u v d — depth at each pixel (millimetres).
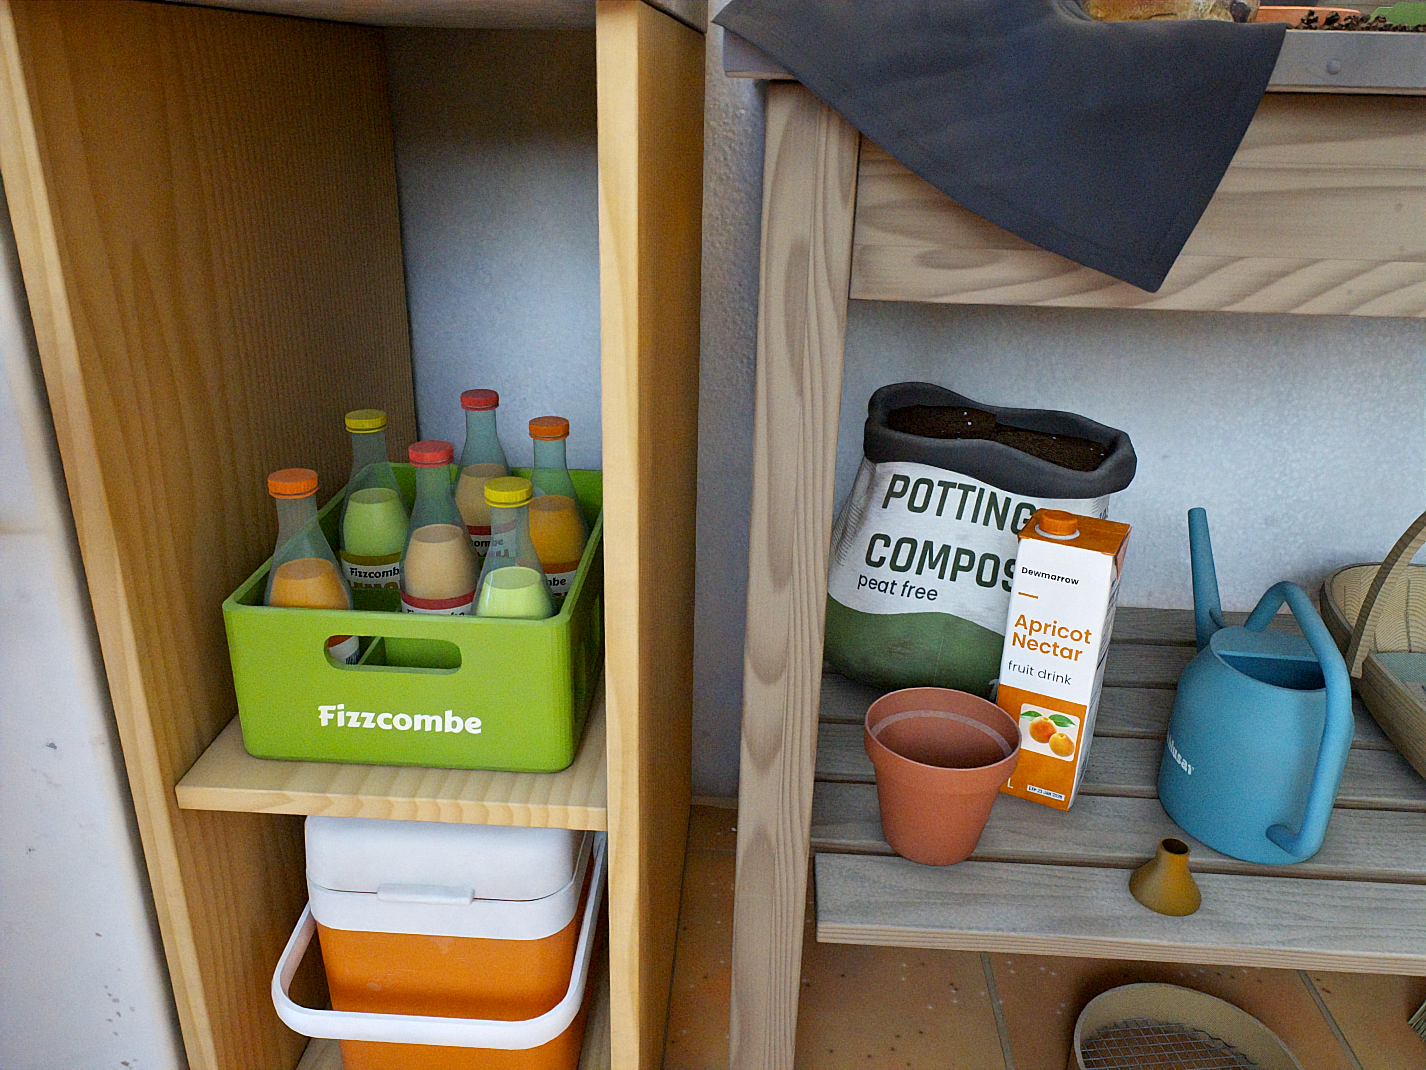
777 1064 807
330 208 952
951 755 866
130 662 682
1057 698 853
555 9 675
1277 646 853
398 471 980
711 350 1186
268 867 883
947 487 971
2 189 588
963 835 804
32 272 593
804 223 581
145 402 679
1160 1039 1064
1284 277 590
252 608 714
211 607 772
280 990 814
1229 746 811
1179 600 1268
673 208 773
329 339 962
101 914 753
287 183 865
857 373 1187
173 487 715
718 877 1264
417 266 1168
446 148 1121
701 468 1237
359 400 1040
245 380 809
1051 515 830
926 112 522
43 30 570
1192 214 532
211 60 741
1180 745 859
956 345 1169
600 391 1209
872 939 765
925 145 525
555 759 743
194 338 734
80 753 703
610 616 653
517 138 1114
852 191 574
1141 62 507
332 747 749
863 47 515
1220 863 833
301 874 950
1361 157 566
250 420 819
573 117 1103
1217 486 1213
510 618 709
